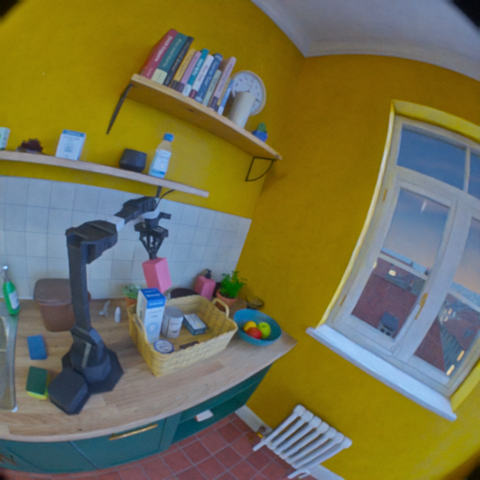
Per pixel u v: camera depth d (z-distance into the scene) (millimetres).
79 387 332
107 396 391
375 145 755
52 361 381
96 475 376
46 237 540
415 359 652
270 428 1036
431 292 646
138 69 514
